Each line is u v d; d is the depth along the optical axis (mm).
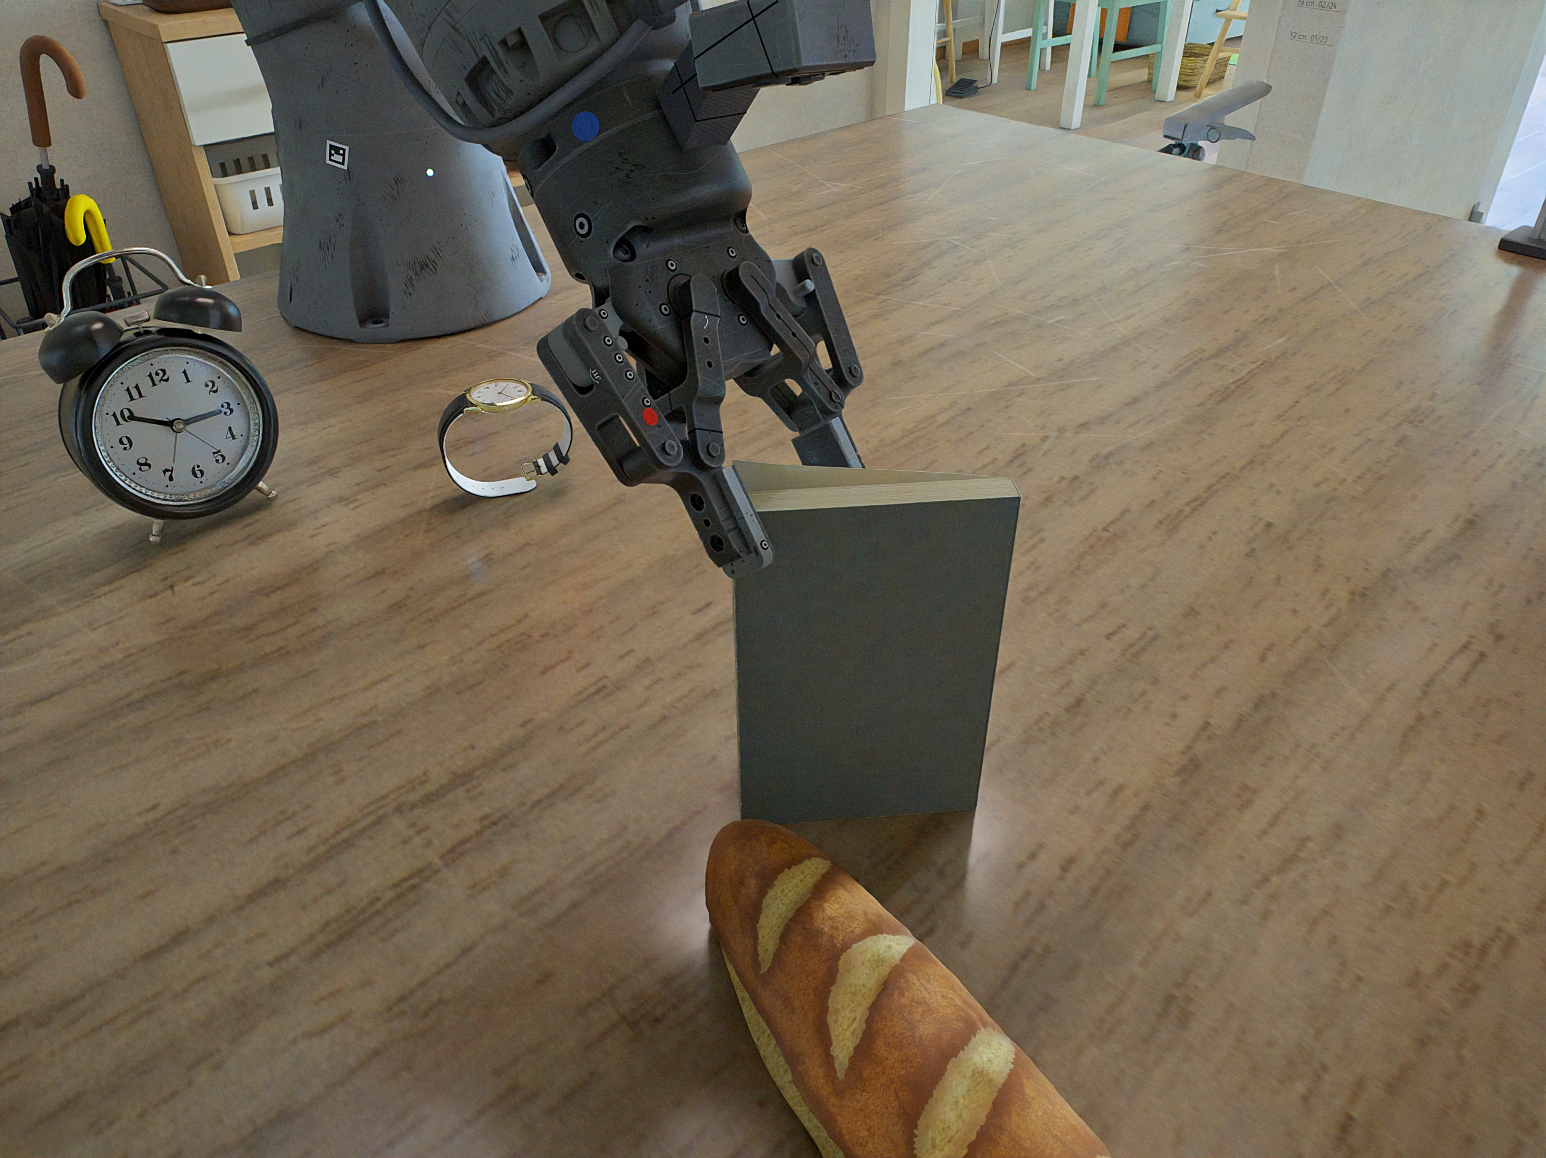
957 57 5594
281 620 626
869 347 922
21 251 1718
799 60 330
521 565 669
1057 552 677
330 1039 417
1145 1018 422
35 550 685
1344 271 1061
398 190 896
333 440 797
